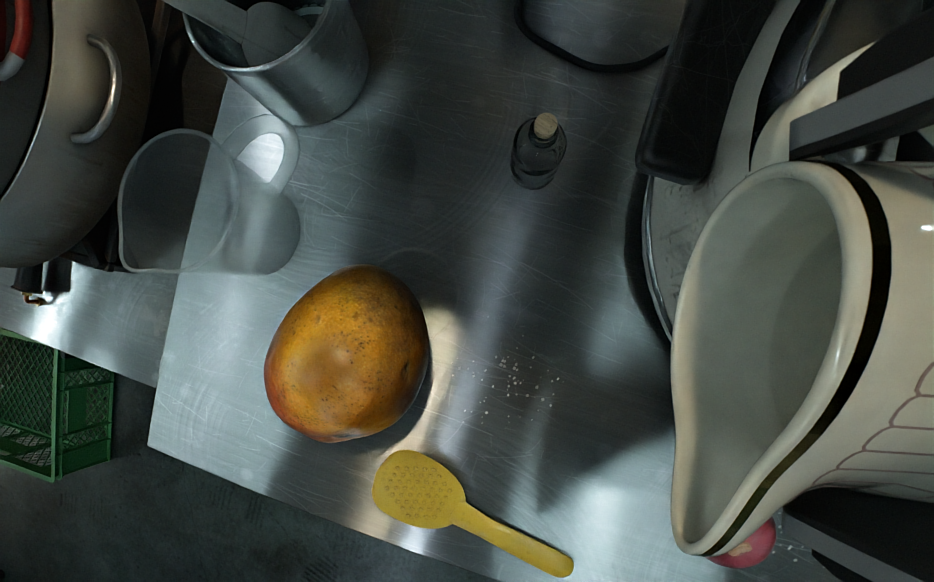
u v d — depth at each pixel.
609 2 0.359
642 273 0.386
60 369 1.234
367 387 0.336
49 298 0.730
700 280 0.119
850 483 0.081
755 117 0.184
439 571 1.314
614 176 0.379
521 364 0.418
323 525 1.367
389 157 0.415
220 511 1.435
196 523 1.461
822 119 0.072
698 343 0.123
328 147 0.425
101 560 1.578
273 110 0.395
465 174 0.405
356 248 0.434
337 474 0.469
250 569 1.443
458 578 1.305
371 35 0.403
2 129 0.403
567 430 0.418
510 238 0.405
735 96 0.208
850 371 0.065
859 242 0.064
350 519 0.473
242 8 0.368
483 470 0.439
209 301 0.472
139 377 0.711
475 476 0.441
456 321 0.425
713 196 0.223
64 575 1.632
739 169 0.197
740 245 0.110
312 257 0.444
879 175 0.069
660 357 0.392
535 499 0.432
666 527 0.410
